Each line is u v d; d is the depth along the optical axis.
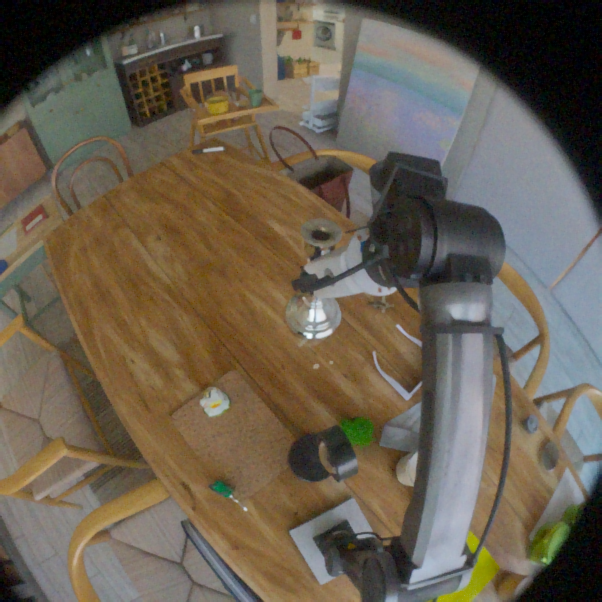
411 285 0.259
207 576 0.798
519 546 0.495
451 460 0.170
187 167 1.066
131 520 0.851
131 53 1.868
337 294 0.343
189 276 0.841
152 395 0.708
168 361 0.742
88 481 1.039
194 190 0.998
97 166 2.418
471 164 1.691
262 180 1.006
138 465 1.209
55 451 0.705
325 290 0.360
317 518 0.578
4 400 1.023
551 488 0.546
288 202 0.953
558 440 0.604
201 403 0.626
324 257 0.343
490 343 0.169
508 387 0.168
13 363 1.586
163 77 2.378
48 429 1.003
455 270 0.164
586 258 1.236
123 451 1.377
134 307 0.807
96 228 0.952
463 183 1.875
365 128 2.018
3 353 1.618
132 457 1.365
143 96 2.356
